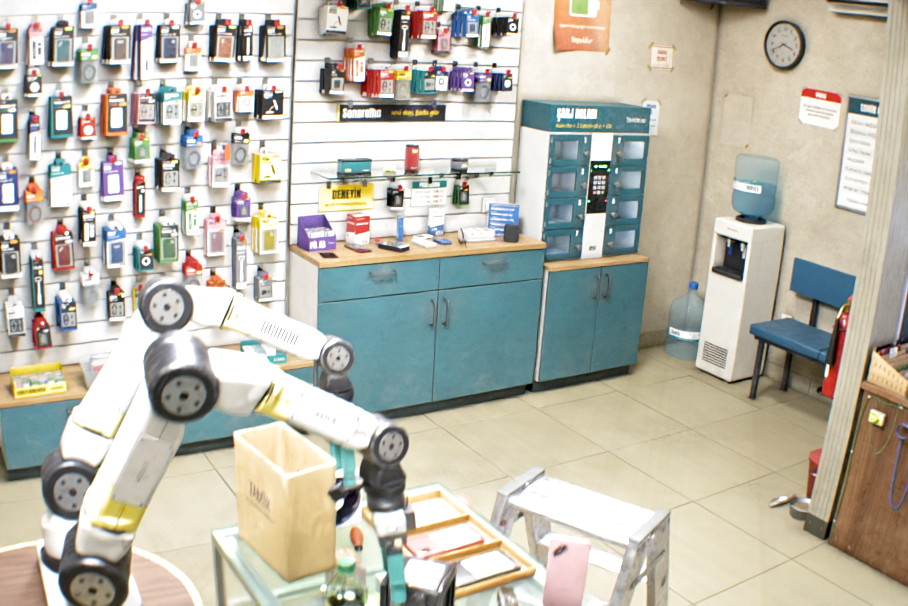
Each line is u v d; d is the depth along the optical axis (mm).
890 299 3471
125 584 1358
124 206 4020
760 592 3334
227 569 3311
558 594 1630
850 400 3558
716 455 4537
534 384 5231
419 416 4825
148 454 1286
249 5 4064
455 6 4637
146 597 1648
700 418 4993
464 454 4420
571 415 4951
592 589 3348
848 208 5011
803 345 4896
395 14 4417
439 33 4555
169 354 1249
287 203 4453
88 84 3771
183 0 3890
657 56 5477
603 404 5125
